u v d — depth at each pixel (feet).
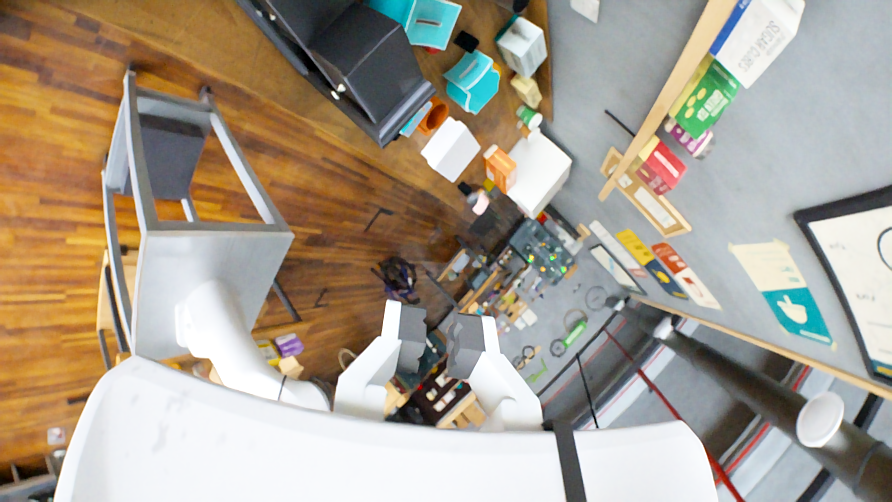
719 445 7.216
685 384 11.728
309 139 5.359
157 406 0.168
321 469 0.190
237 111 3.794
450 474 0.213
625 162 2.072
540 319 28.981
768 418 4.115
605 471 0.237
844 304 1.138
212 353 1.792
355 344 16.114
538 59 2.654
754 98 1.188
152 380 0.179
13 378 1.595
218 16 0.907
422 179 3.434
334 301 10.854
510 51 2.460
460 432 0.245
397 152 2.742
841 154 0.745
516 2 1.974
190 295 1.840
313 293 9.329
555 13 2.258
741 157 1.662
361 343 16.814
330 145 5.894
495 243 26.129
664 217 3.719
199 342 1.834
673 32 1.407
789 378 5.120
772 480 4.284
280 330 5.050
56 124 1.485
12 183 1.138
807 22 0.529
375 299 13.897
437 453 0.223
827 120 0.739
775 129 1.173
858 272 0.910
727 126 1.595
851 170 0.716
